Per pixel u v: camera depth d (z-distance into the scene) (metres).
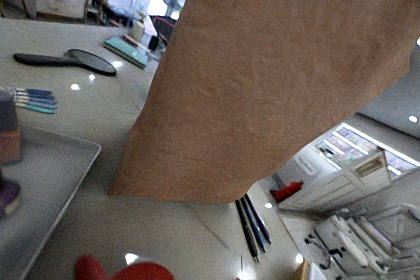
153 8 7.460
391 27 0.111
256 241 0.279
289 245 0.336
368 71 0.137
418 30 0.117
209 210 0.263
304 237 1.917
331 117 0.182
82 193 0.163
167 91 0.102
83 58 0.368
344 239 1.598
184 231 0.204
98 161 0.202
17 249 0.109
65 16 2.359
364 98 0.170
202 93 0.113
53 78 0.266
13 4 1.697
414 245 2.061
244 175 0.221
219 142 0.164
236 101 0.125
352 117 3.588
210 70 0.102
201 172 0.193
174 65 0.092
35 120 0.190
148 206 0.199
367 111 3.158
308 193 1.903
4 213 0.111
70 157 0.180
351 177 1.840
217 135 0.153
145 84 0.522
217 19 0.081
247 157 0.192
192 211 0.238
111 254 0.141
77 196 0.158
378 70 0.138
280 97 0.137
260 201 0.407
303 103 0.153
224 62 0.100
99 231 0.148
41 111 0.203
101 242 0.143
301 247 1.691
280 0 0.082
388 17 0.106
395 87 2.028
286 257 0.298
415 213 2.172
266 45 0.098
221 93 0.118
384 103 2.504
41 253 0.116
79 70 0.335
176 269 0.165
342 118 0.189
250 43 0.094
